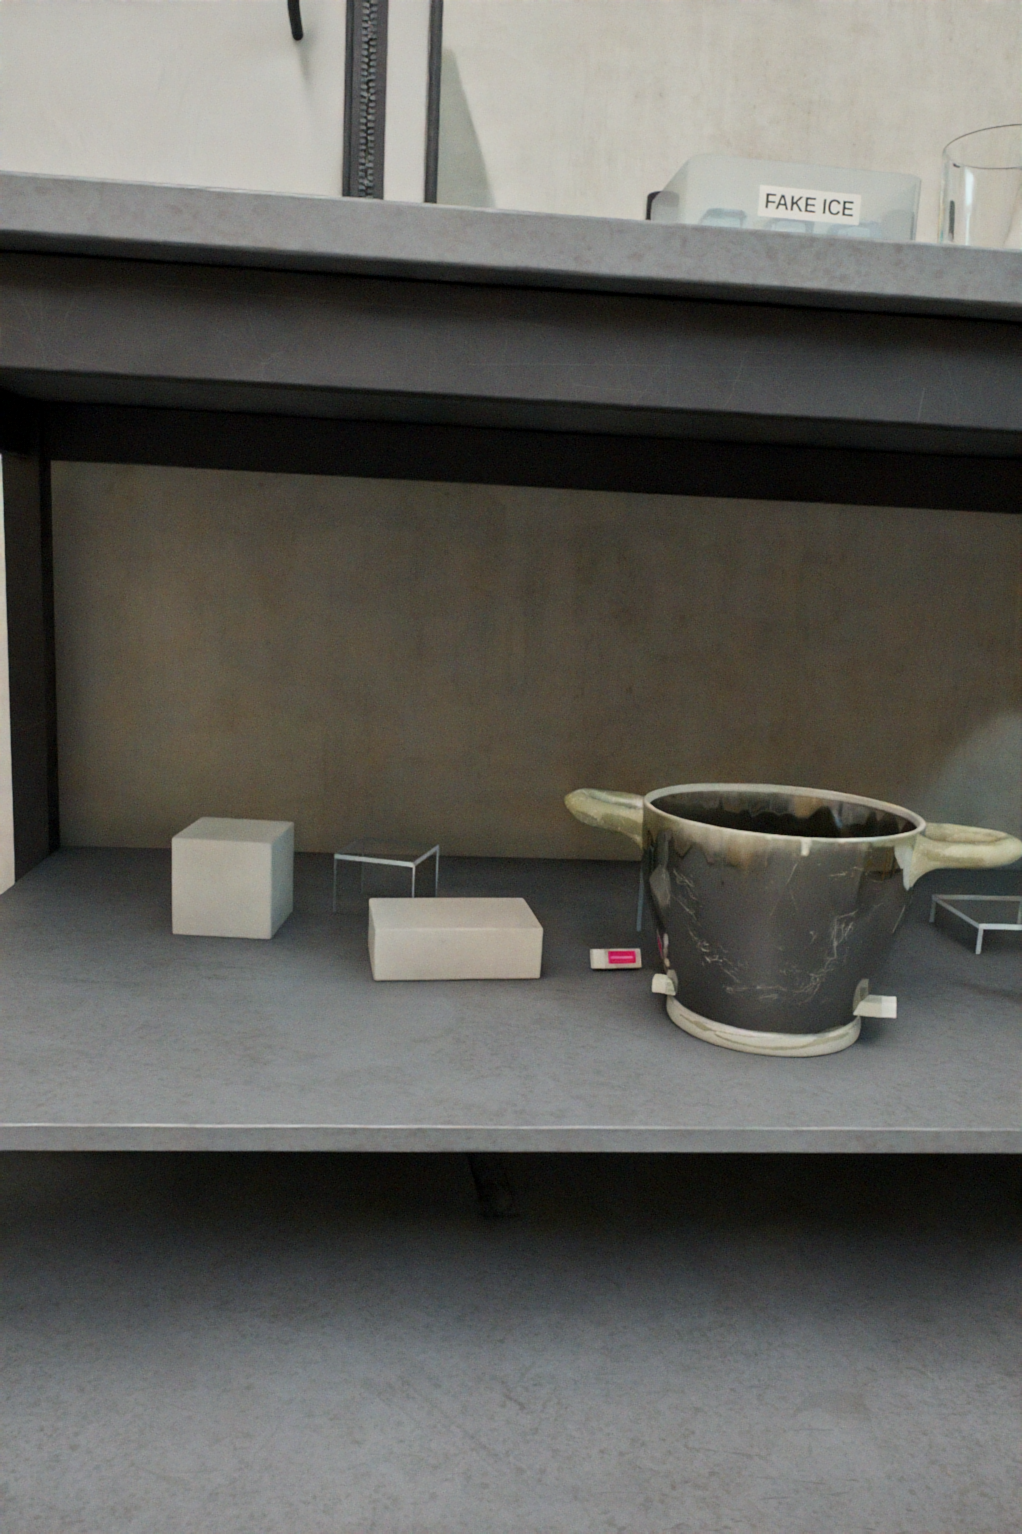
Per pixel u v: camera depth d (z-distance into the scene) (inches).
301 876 49.24
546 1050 32.51
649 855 33.77
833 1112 29.54
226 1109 28.11
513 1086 30.14
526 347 25.02
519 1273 37.92
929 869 32.07
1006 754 56.95
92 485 51.05
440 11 31.88
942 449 49.63
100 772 53.42
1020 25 50.72
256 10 31.62
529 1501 28.63
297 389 25.30
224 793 54.08
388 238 23.29
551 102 49.72
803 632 54.96
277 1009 34.53
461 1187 43.02
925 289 24.35
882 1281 38.45
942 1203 43.55
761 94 50.36
